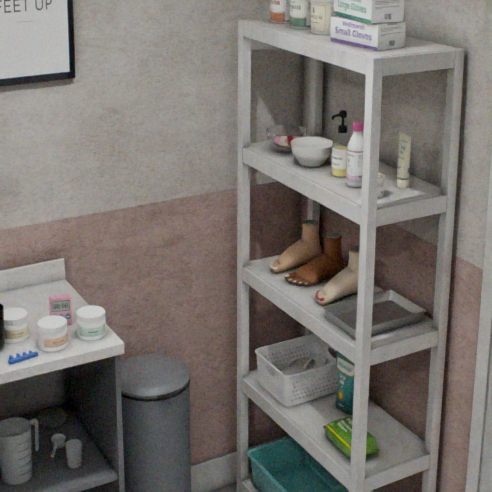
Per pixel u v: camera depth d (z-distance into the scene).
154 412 3.351
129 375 3.403
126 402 3.362
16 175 3.252
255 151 3.436
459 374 3.138
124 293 3.566
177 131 3.522
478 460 3.088
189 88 3.505
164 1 3.376
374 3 2.809
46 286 3.330
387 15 2.838
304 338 3.766
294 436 3.412
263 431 4.051
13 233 3.294
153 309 3.644
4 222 3.269
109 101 3.360
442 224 3.039
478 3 2.847
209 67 3.526
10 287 3.296
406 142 3.034
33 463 3.151
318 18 3.093
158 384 3.358
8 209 3.265
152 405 3.343
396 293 3.303
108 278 3.518
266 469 3.845
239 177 3.529
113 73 3.343
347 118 3.519
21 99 3.199
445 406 3.222
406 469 3.198
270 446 3.838
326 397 3.586
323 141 3.336
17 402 3.411
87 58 3.283
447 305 3.111
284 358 3.734
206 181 3.632
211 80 3.543
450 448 3.225
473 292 3.029
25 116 3.220
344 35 2.945
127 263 3.543
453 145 2.964
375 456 3.226
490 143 2.879
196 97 3.528
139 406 3.345
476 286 3.013
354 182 3.055
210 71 3.532
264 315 3.913
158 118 3.471
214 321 3.797
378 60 2.743
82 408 3.349
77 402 3.392
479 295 3.006
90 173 3.387
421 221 3.217
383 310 3.250
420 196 2.987
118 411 3.037
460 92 2.928
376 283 3.487
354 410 3.047
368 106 2.783
